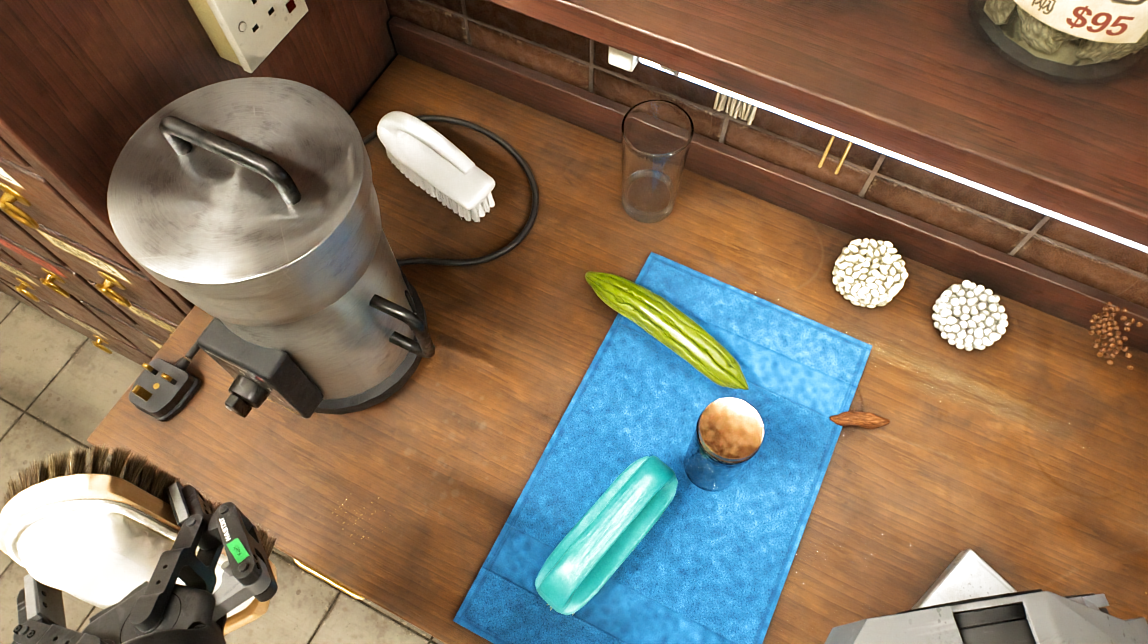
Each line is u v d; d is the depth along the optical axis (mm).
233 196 511
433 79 919
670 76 778
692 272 801
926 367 761
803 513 694
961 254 772
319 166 522
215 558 439
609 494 659
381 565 677
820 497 705
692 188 852
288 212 506
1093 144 406
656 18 443
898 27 441
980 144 405
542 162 867
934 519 697
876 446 726
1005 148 404
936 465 718
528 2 463
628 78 812
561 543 642
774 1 450
